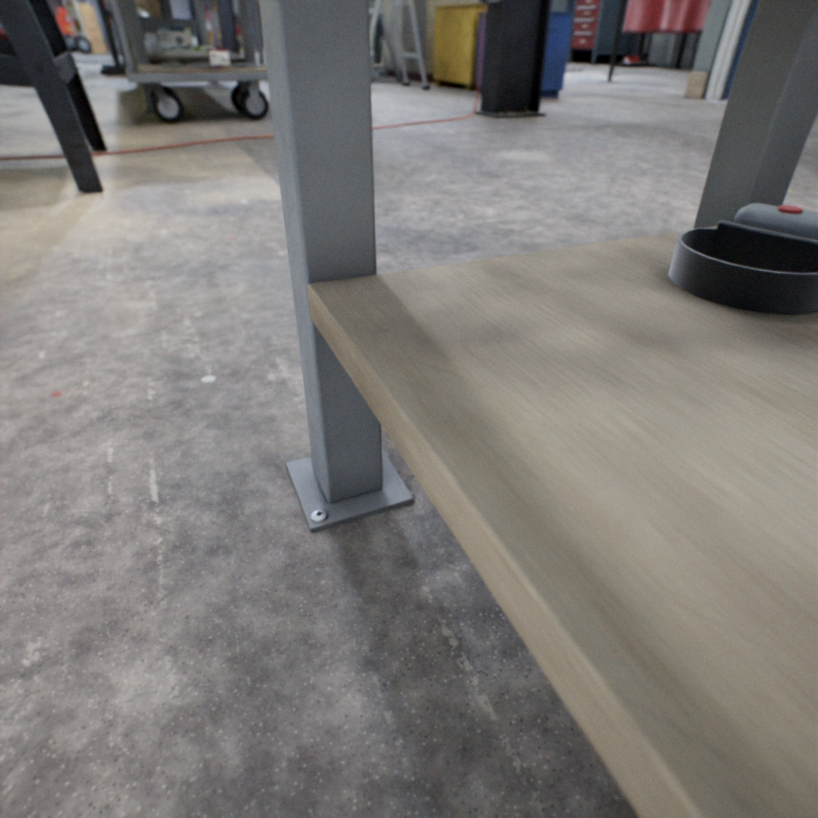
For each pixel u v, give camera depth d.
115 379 0.651
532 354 0.287
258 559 0.432
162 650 0.368
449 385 0.261
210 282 0.905
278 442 0.555
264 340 0.739
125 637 0.375
